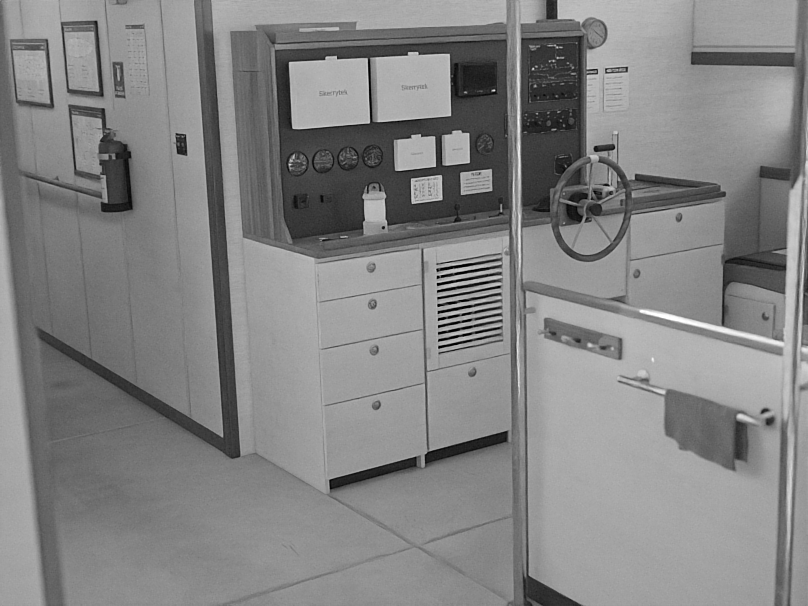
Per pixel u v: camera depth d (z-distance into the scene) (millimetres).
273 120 4475
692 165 6181
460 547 4082
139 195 5406
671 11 5922
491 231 4772
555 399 3475
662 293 5371
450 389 4800
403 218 4889
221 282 4810
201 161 4810
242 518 4377
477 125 5016
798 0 2499
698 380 3001
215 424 5086
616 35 5752
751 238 6523
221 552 4102
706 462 3021
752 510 2919
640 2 5800
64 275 6457
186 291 5130
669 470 3133
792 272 2615
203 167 4803
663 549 3196
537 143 5208
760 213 6520
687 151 6144
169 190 5119
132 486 4714
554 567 3596
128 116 5374
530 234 4918
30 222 6818
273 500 4532
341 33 4576
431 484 4638
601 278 5177
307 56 4529
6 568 1656
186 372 5252
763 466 2870
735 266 5673
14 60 6586
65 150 6142
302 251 4441
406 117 4725
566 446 3465
